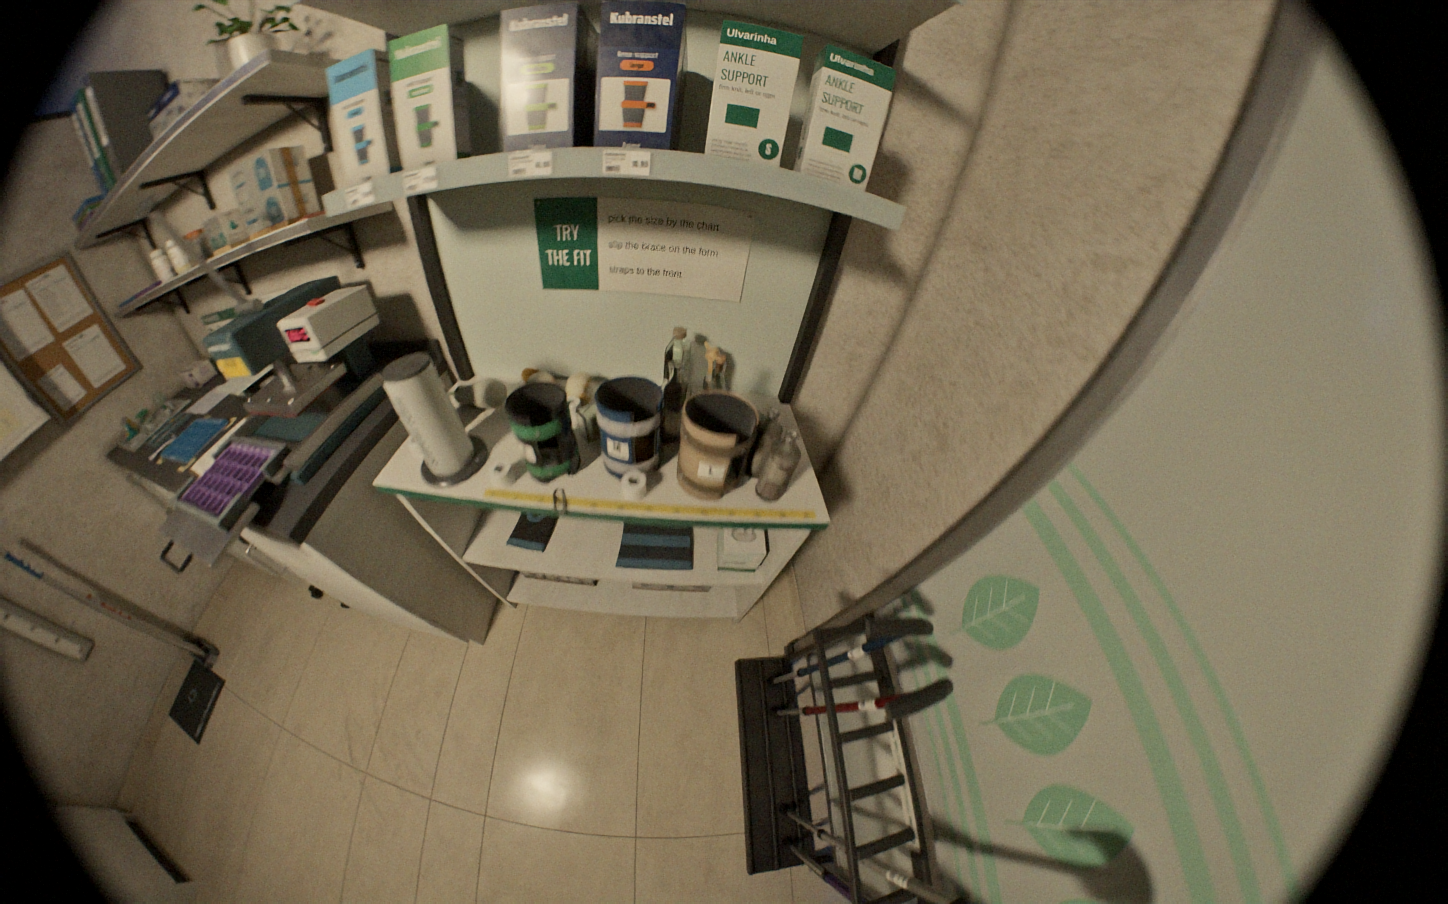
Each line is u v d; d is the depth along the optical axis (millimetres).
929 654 479
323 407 483
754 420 511
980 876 176
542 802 610
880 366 807
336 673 660
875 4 182
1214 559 97
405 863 327
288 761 359
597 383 797
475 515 827
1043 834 143
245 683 435
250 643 544
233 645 492
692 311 684
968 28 229
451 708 743
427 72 177
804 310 683
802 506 586
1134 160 136
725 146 307
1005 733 274
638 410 595
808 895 458
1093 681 187
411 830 411
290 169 242
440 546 756
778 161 317
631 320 693
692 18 279
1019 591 332
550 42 189
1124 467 209
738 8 255
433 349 695
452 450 487
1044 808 164
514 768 666
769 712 905
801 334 702
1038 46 174
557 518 904
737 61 231
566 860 492
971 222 450
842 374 829
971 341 494
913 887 197
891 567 693
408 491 480
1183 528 133
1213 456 109
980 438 476
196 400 416
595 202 503
